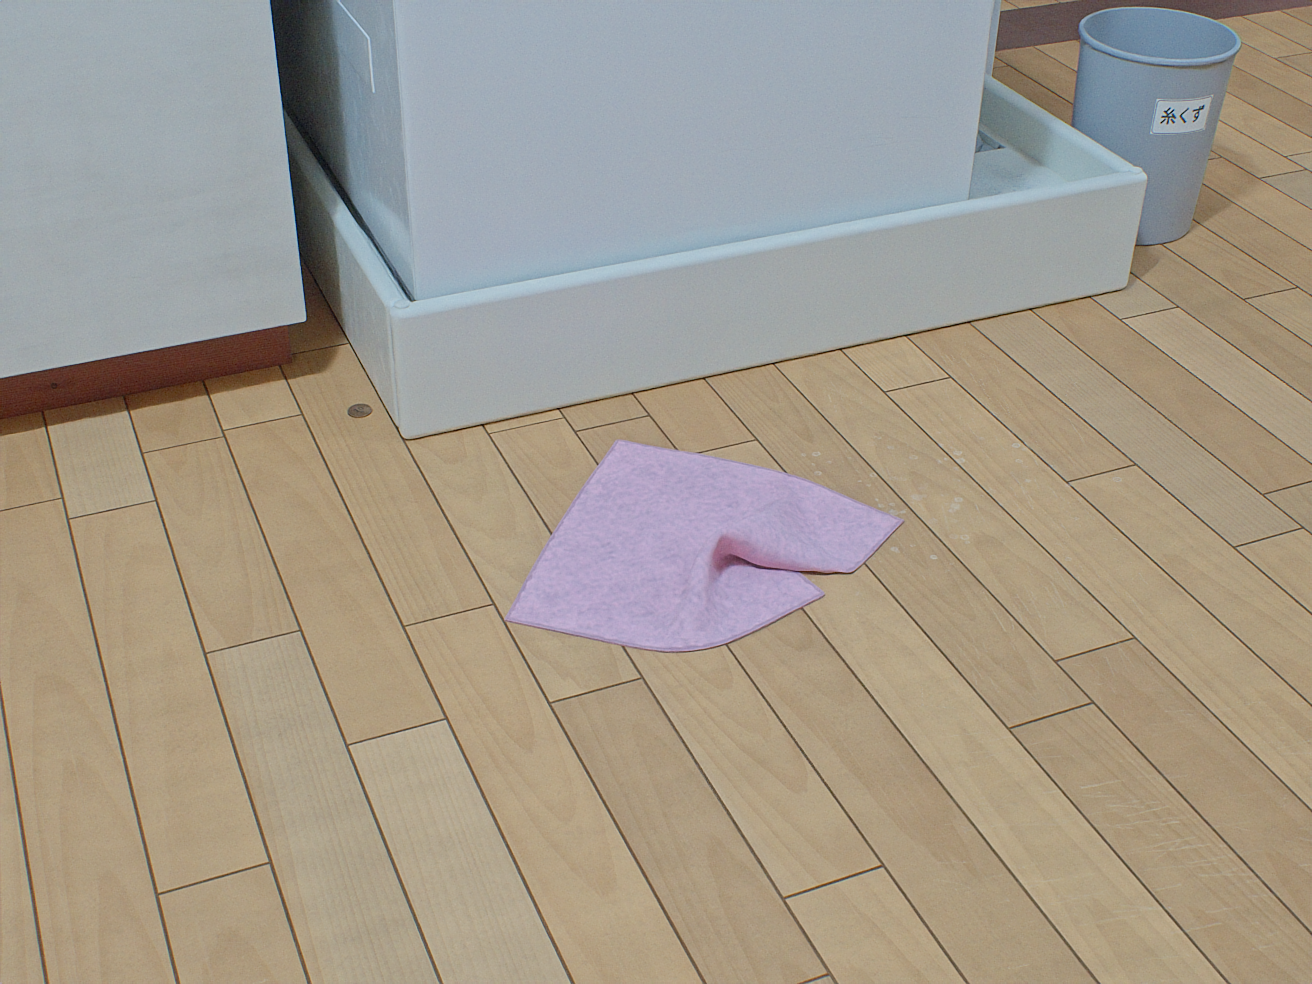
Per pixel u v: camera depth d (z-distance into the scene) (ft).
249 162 4.765
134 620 4.310
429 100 4.540
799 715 4.039
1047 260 5.625
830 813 3.770
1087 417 5.163
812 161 5.139
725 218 5.125
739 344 5.301
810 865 3.642
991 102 6.278
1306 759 3.925
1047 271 5.652
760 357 5.362
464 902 3.547
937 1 5.007
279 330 5.304
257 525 4.657
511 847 3.677
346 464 4.912
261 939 3.459
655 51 4.729
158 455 4.941
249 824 3.725
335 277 5.454
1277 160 6.807
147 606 4.358
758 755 3.923
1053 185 5.516
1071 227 5.589
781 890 3.582
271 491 4.795
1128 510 4.757
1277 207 6.435
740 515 4.702
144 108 4.565
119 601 4.374
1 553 4.539
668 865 3.639
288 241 4.942
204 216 4.798
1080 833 3.726
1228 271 5.985
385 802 3.787
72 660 4.177
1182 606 4.398
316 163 5.611
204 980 3.371
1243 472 4.921
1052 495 4.815
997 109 6.251
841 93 5.048
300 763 3.886
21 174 4.528
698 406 5.194
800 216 5.231
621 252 5.043
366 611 4.351
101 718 4.004
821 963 3.423
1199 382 5.344
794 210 5.210
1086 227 5.615
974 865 3.646
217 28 4.527
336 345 5.488
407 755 3.913
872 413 5.171
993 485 4.854
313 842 3.683
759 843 3.694
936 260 5.435
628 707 4.057
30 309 4.740
